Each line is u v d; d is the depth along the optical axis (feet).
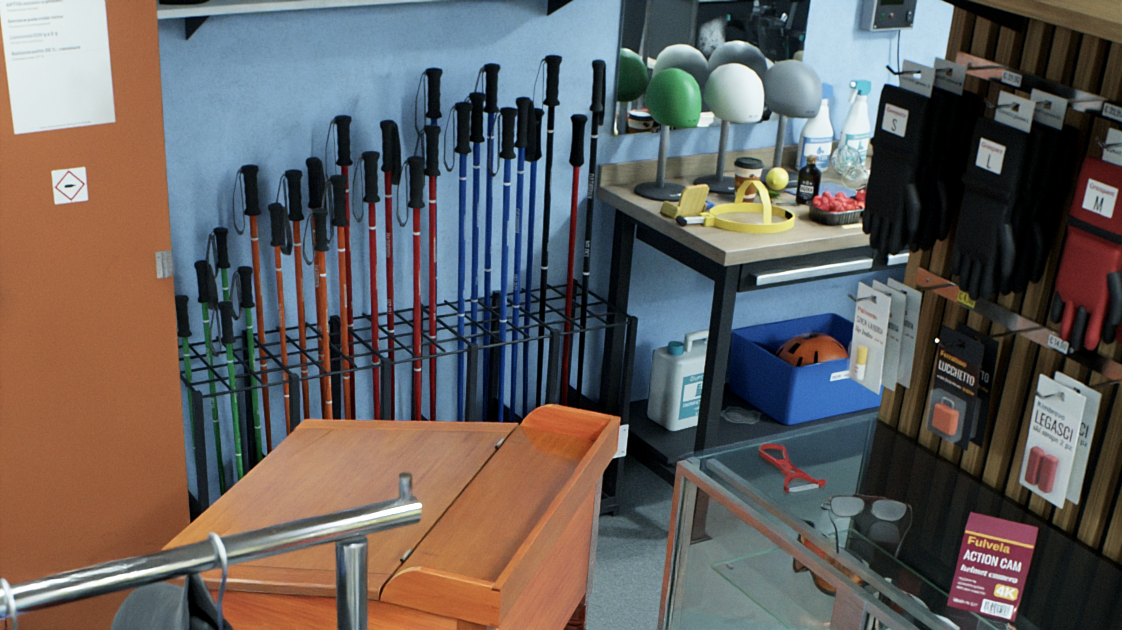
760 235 12.925
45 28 9.467
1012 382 8.088
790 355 15.218
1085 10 6.162
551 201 13.826
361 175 11.787
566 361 13.832
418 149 12.886
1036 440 7.336
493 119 12.662
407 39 12.317
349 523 4.089
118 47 9.764
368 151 11.722
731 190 13.931
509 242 13.828
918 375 8.717
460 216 12.432
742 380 15.487
